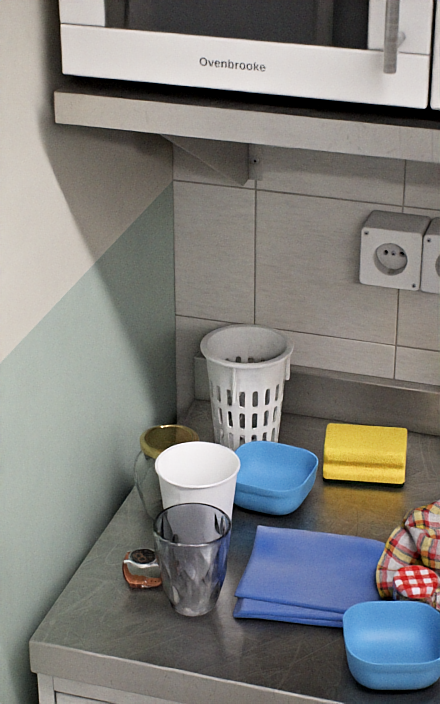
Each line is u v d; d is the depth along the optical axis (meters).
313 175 1.893
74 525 1.784
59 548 1.749
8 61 1.454
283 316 1.987
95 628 1.628
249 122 1.452
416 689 1.529
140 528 1.791
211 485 1.643
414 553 1.729
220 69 1.447
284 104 1.464
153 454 1.752
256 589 1.667
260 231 1.946
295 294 1.968
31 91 1.512
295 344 1.999
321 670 1.567
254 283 1.980
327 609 1.636
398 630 1.598
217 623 1.635
